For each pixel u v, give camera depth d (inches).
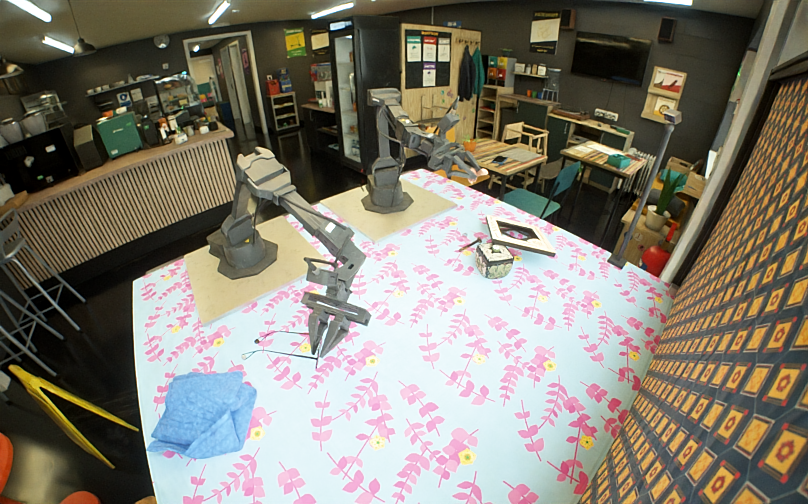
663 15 91.16
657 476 9.12
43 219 65.65
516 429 20.80
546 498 16.54
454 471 18.53
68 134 69.42
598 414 21.09
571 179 76.01
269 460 18.65
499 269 33.76
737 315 10.65
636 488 10.07
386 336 28.35
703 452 7.20
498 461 18.94
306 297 23.99
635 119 122.40
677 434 9.98
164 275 35.12
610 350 26.07
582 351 26.24
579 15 117.94
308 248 38.80
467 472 18.43
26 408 43.75
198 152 95.21
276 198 24.43
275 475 17.83
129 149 85.34
